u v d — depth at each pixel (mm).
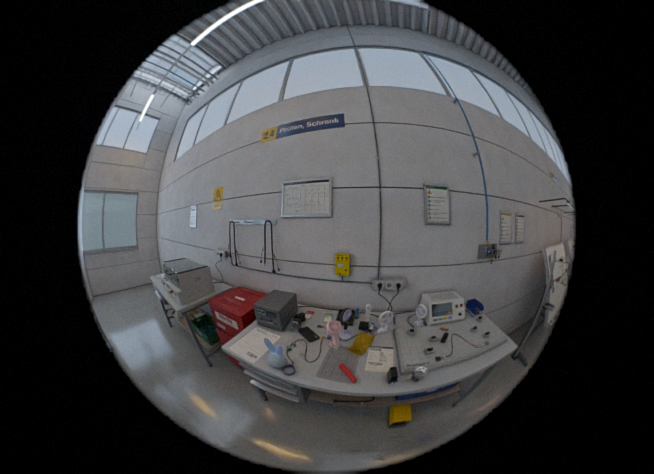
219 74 1816
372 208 1132
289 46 1289
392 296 1107
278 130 1315
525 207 635
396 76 1014
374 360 587
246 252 1442
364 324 910
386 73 1039
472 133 762
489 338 366
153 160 1965
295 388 510
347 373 489
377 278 1127
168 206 2070
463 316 695
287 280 1331
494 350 260
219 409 335
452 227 967
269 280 1383
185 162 1853
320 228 1238
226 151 1515
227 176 1500
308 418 515
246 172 1420
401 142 1044
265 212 1364
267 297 1017
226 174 1506
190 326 838
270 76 1418
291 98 1311
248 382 833
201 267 1155
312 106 1221
